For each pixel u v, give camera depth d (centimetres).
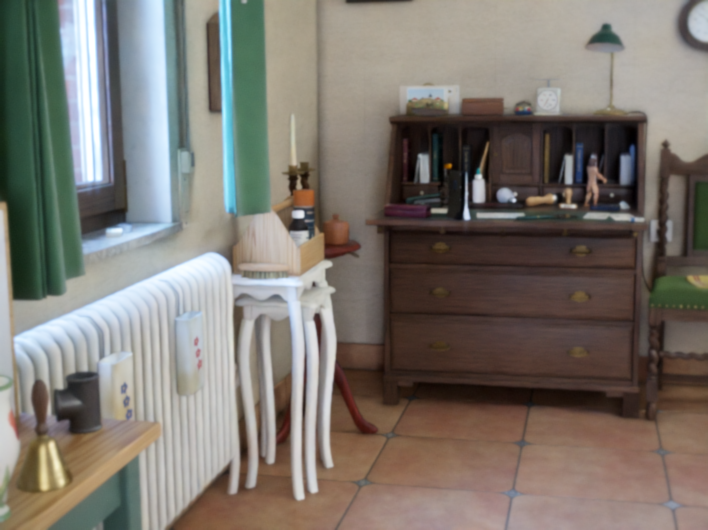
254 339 357.4
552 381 382.2
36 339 193.0
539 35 410.2
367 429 363.1
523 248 376.9
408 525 287.2
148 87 278.6
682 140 404.9
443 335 388.3
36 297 159.6
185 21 284.1
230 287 285.6
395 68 424.3
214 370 274.5
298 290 300.6
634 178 389.4
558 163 413.3
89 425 142.4
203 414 270.5
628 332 373.5
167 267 281.6
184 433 256.2
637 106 406.5
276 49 373.9
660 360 407.1
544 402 397.8
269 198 269.5
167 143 280.0
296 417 302.5
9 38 153.7
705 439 354.4
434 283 385.9
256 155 264.8
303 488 314.5
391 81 425.5
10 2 152.8
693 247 398.4
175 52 283.3
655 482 316.5
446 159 422.6
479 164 420.1
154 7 274.8
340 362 448.4
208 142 309.5
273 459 335.7
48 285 163.2
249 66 262.7
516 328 382.0
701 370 416.3
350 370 445.7
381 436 360.8
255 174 264.7
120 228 264.9
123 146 282.8
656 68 402.8
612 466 330.2
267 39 363.2
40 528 115.0
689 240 398.9
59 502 119.2
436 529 284.4
